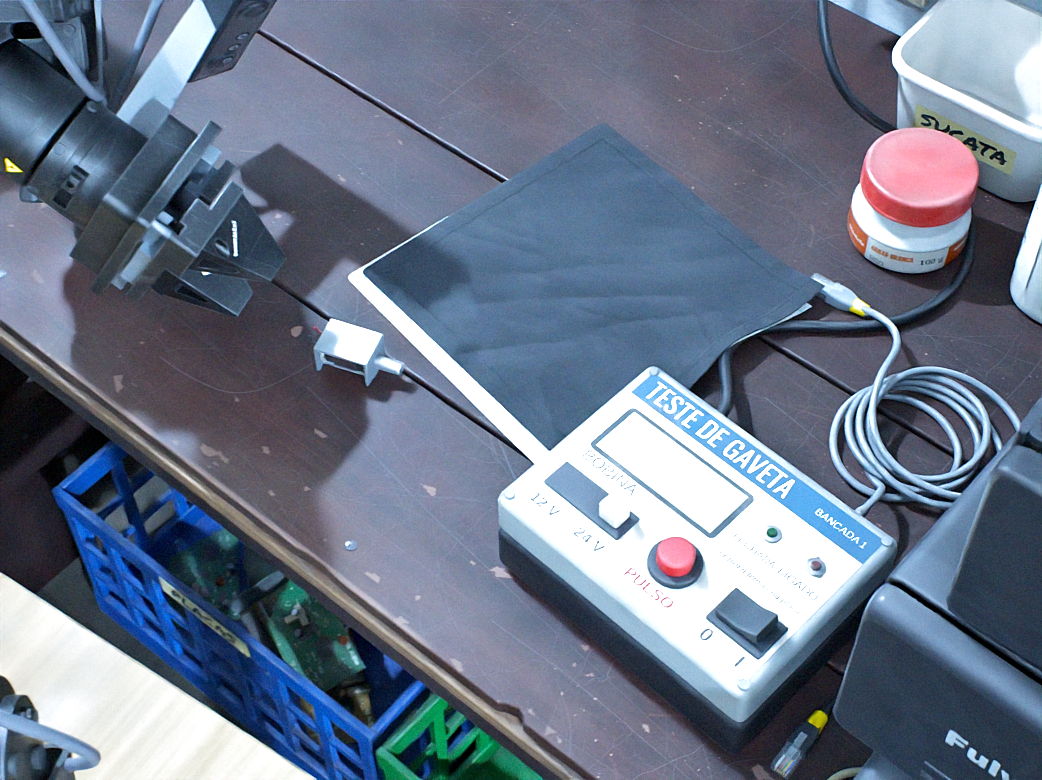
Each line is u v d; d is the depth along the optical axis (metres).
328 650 1.664
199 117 1.025
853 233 0.948
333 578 0.834
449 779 1.589
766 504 0.779
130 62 0.921
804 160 0.998
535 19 1.075
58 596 1.773
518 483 0.788
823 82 1.037
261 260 0.852
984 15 0.996
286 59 1.055
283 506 0.856
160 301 0.938
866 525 0.772
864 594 0.769
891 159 0.923
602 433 0.804
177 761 0.845
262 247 0.851
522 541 0.792
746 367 0.906
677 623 0.742
